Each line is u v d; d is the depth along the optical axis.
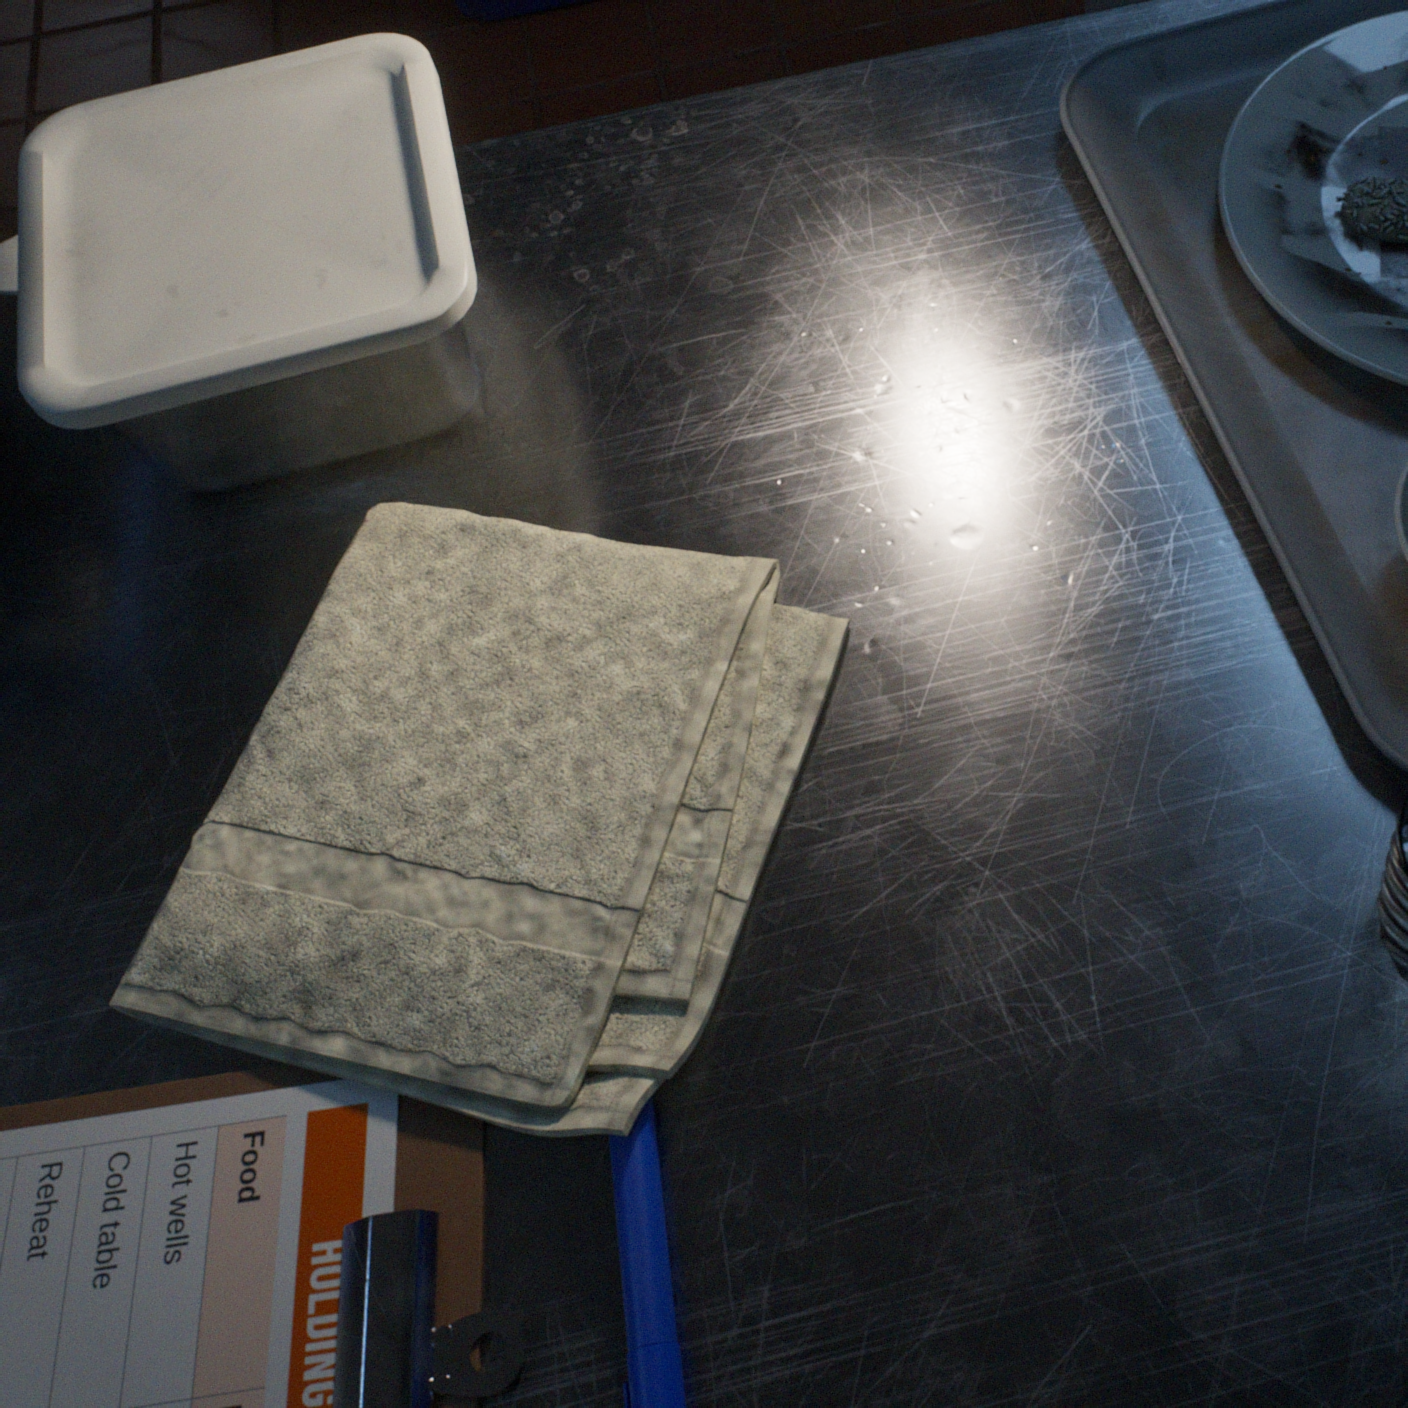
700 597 0.762
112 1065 0.681
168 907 0.696
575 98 2.267
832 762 0.734
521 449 0.832
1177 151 0.909
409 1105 0.663
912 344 0.853
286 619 0.787
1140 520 0.791
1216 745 0.729
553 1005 0.668
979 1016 0.672
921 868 0.706
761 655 0.750
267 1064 0.678
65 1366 0.618
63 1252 0.639
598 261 0.894
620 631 0.755
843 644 0.764
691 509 0.808
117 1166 0.655
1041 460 0.812
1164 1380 0.601
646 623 0.757
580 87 2.279
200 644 0.783
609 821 0.707
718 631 0.752
